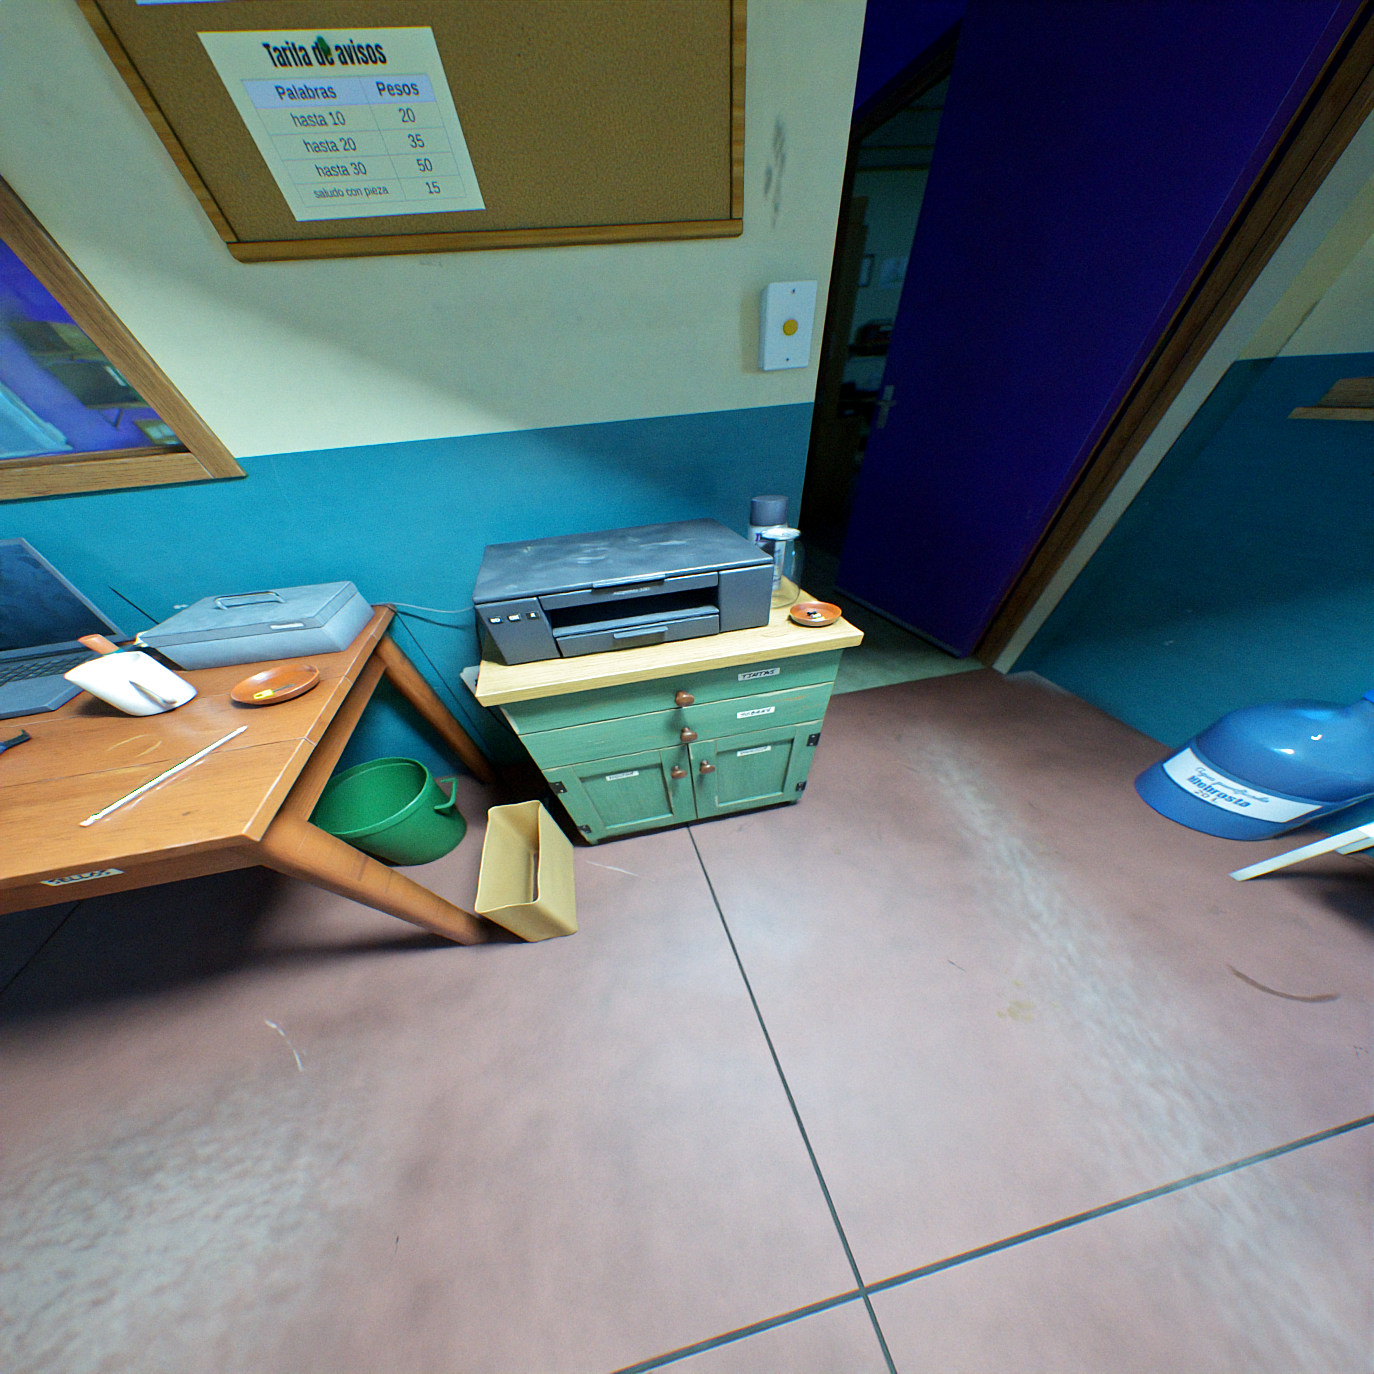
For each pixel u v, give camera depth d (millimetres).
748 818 1194
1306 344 871
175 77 441
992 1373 520
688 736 791
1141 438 1058
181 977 959
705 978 883
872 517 1900
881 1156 668
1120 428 1098
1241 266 844
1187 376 963
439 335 631
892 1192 638
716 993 861
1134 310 960
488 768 1314
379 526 808
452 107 485
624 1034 817
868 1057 764
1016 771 1261
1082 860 1029
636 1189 659
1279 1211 600
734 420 793
